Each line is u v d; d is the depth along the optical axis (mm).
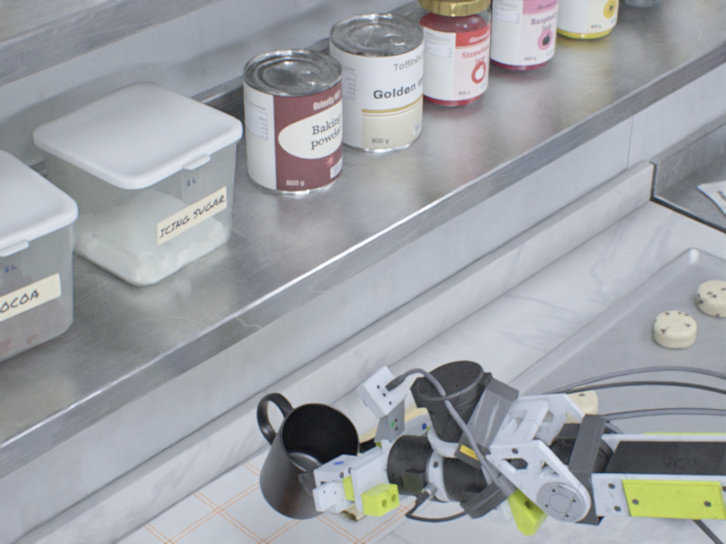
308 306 1980
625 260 2356
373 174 1612
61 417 1284
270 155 1555
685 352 2158
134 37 1578
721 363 2137
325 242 1501
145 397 1815
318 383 2016
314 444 1579
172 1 1191
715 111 2610
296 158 1551
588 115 1726
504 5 1765
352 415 2039
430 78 1718
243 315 1409
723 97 2612
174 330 1378
